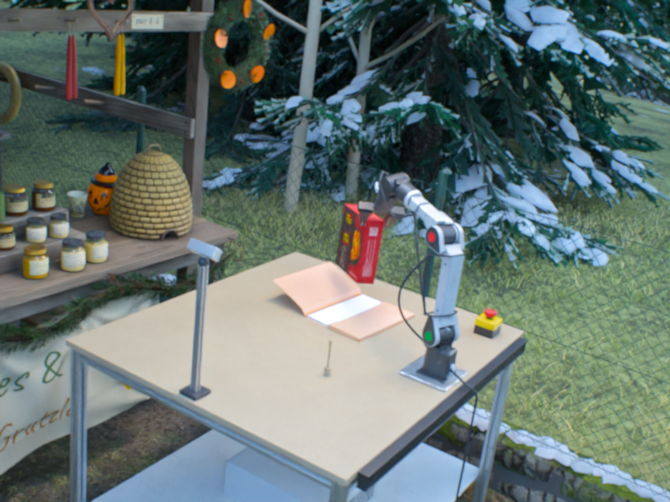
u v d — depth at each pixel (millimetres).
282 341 2490
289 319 2643
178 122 3418
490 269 5646
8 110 3954
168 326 2496
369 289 2962
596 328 4871
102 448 3222
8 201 2837
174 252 3106
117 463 3143
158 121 3487
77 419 2415
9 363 2563
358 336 2553
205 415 2084
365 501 2675
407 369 2394
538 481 3133
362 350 2495
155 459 3195
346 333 2570
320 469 1906
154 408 3537
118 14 2889
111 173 3345
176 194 3158
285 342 2486
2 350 2513
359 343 2538
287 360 2378
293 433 2023
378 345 2540
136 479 2696
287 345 2468
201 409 2087
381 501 2738
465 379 2396
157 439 3323
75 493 2509
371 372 2369
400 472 2906
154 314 2563
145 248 3081
